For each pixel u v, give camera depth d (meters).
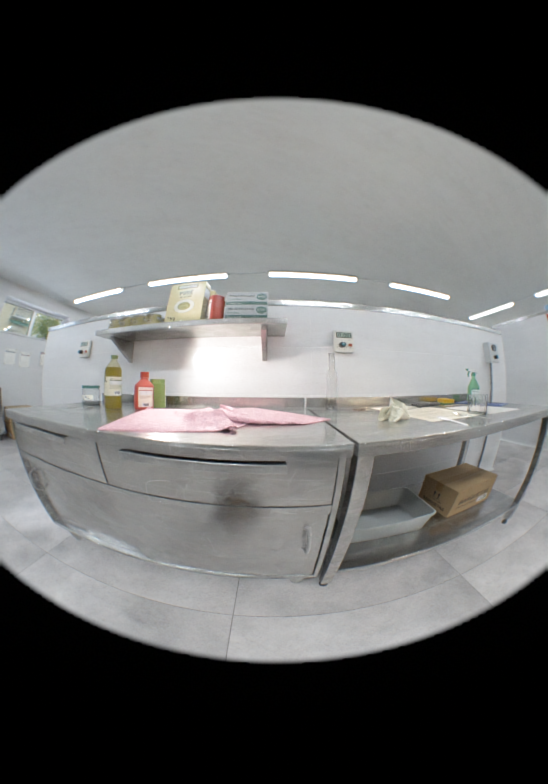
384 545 0.466
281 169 0.636
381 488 1.042
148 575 0.325
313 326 1.070
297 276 2.380
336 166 0.558
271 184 0.813
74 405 0.669
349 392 1.060
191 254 1.813
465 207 0.593
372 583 0.328
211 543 0.371
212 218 1.219
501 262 1.109
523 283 1.263
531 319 1.182
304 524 0.379
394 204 0.878
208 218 1.212
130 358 1.014
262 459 0.347
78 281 1.792
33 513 0.372
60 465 0.362
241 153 0.444
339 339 1.032
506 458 1.143
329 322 1.072
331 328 1.071
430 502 0.684
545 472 0.588
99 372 1.040
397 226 1.177
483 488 0.552
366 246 1.626
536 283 1.088
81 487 0.389
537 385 1.213
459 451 1.058
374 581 0.338
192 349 1.055
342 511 0.401
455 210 0.686
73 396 1.029
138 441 0.344
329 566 0.364
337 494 0.376
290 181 0.774
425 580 0.253
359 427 0.489
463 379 1.077
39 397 2.000
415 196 0.700
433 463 1.053
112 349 1.047
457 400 1.007
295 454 0.348
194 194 0.851
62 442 0.334
